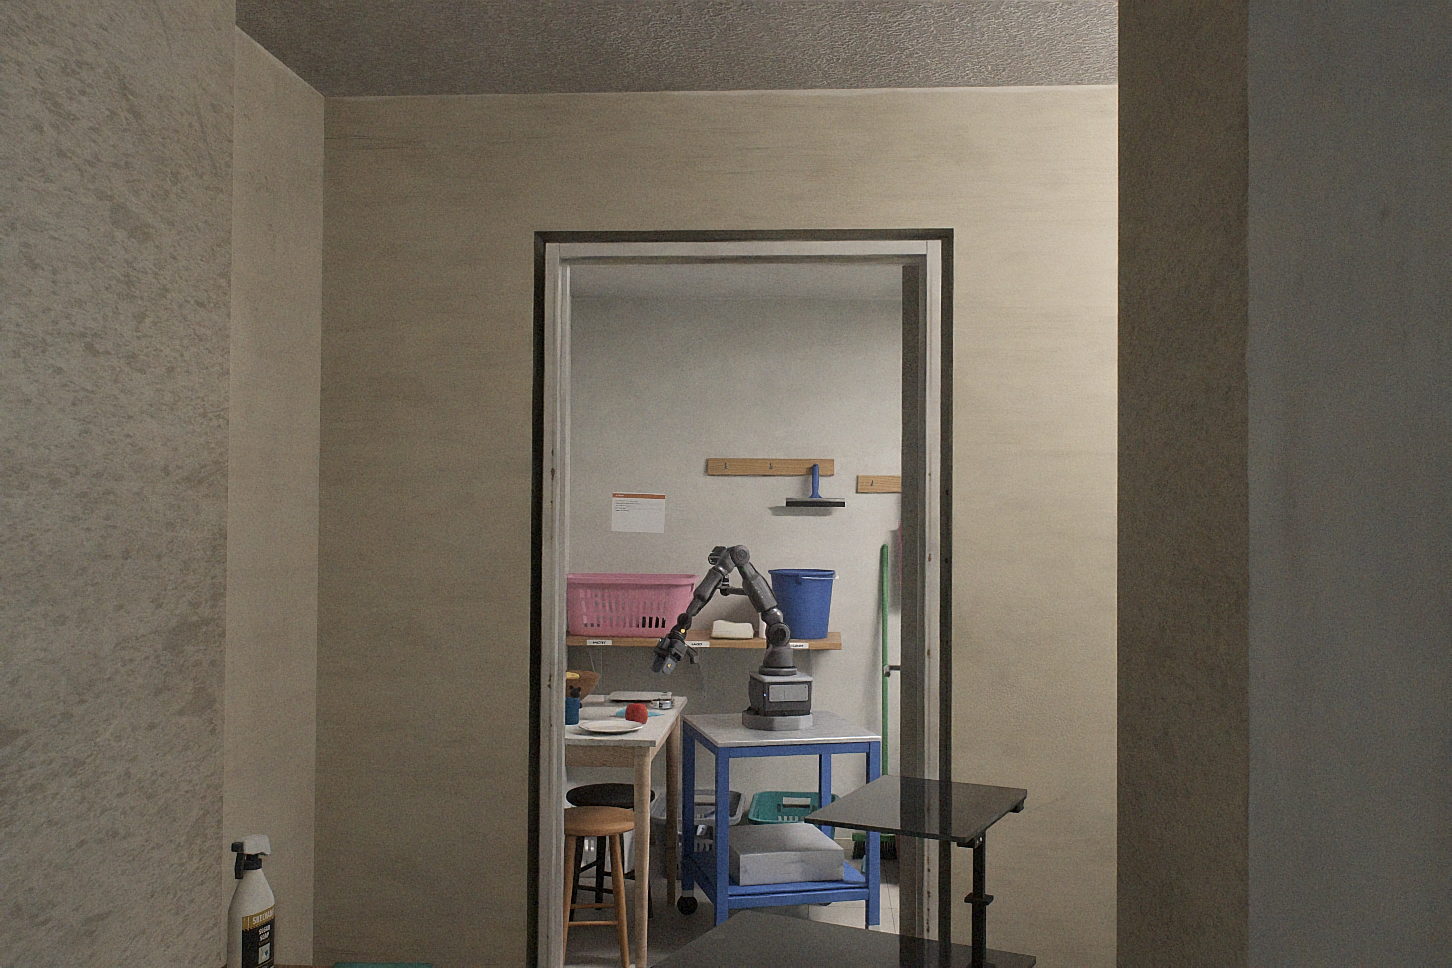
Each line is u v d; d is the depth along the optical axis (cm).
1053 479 278.2
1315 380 45.3
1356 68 42.1
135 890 132.3
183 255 141.3
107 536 126.7
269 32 251.6
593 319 575.0
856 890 432.1
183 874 142.2
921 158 281.7
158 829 136.8
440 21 245.2
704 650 567.4
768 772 565.3
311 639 286.3
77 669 121.8
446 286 288.8
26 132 113.5
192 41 143.1
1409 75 38.4
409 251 289.6
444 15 242.1
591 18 243.1
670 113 285.9
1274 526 49.1
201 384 145.6
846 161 282.9
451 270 288.8
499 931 285.0
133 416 131.3
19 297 112.7
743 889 427.8
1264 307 50.3
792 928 220.5
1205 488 111.1
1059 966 276.1
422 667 287.4
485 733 286.1
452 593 287.3
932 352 279.7
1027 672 277.8
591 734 408.2
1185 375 117.5
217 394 149.4
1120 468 143.2
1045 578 277.9
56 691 118.5
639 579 529.8
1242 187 101.7
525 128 288.2
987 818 199.6
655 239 295.3
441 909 286.0
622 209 286.3
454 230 288.9
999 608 278.5
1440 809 36.2
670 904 482.0
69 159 120.0
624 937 418.5
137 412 132.1
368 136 290.8
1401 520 38.7
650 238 294.4
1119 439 143.8
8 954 111.7
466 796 286.1
